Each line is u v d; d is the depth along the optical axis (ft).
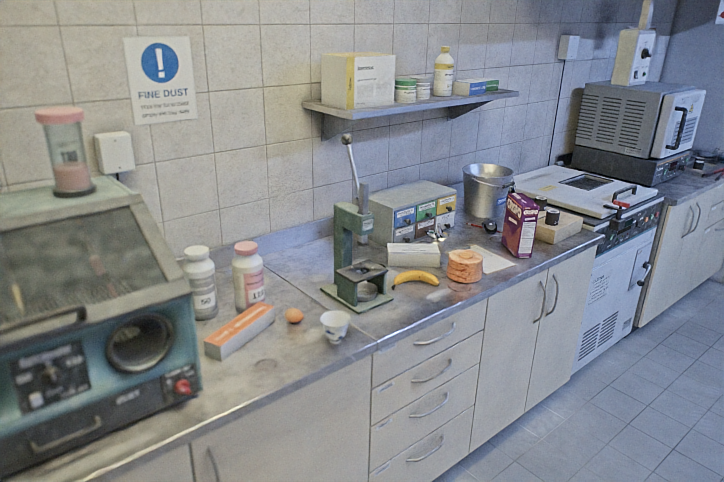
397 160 7.858
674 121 9.290
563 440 7.942
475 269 6.167
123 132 5.212
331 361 4.807
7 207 4.116
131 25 5.043
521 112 9.463
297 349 4.965
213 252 6.320
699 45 11.837
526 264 6.708
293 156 6.669
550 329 7.629
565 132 10.619
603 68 10.789
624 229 8.482
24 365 3.379
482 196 8.018
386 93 6.258
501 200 8.096
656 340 10.404
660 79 12.600
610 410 8.557
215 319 5.411
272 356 4.860
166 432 3.977
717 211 10.987
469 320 6.163
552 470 7.421
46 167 4.957
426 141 8.129
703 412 8.554
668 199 9.228
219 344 4.728
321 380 4.862
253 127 6.191
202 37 5.500
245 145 6.197
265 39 5.948
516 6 8.491
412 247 6.710
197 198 6.019
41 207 4.130
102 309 3.608
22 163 4.824
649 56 6.719
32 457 3.599
